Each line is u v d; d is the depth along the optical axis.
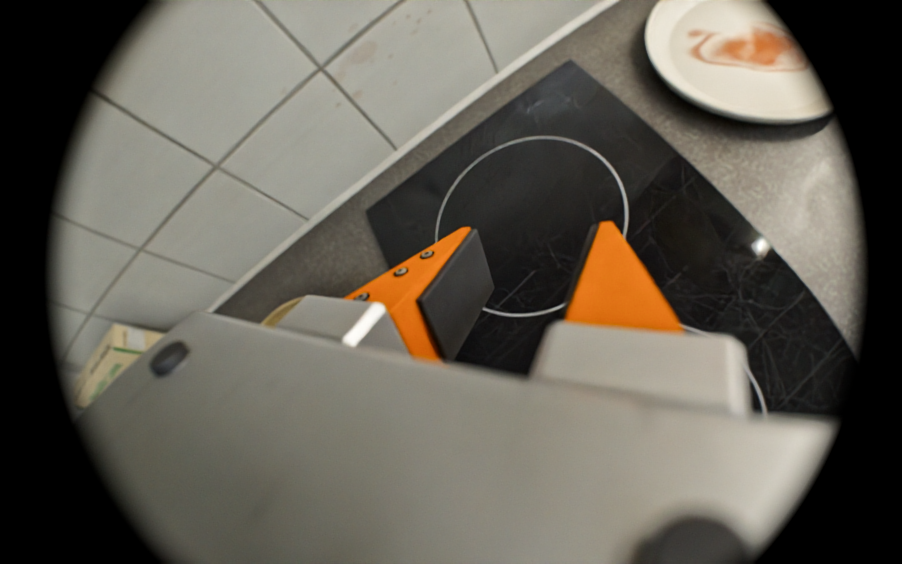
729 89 0.288
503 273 0.327
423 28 0.331
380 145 0.421
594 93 0.345
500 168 0.364
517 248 0.329
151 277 0.417
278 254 0.481
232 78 0.292
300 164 0.394
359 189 0.452
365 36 0.315
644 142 0.308
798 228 0.241
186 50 0.256
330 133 0.380
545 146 0.350
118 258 0.373
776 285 0.233
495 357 0.306
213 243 0.424
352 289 0.405
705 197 0.273
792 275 0.230
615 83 0.346
